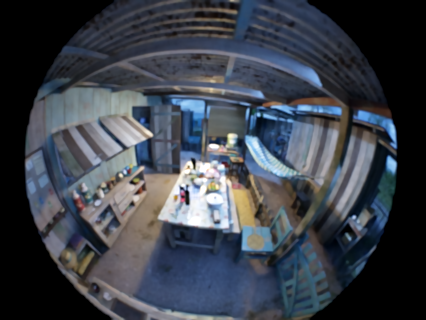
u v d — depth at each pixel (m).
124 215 1.821
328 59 0.258
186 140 6.866
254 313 0.520
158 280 0.959
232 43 0.410
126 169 2.133
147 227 1.805
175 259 1.346
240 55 0.447
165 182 3.251
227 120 3.703
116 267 0.897
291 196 2.926
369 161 0.652
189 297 0.803
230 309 0.638
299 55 0.394
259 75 0.982
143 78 1.365
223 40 0.405
